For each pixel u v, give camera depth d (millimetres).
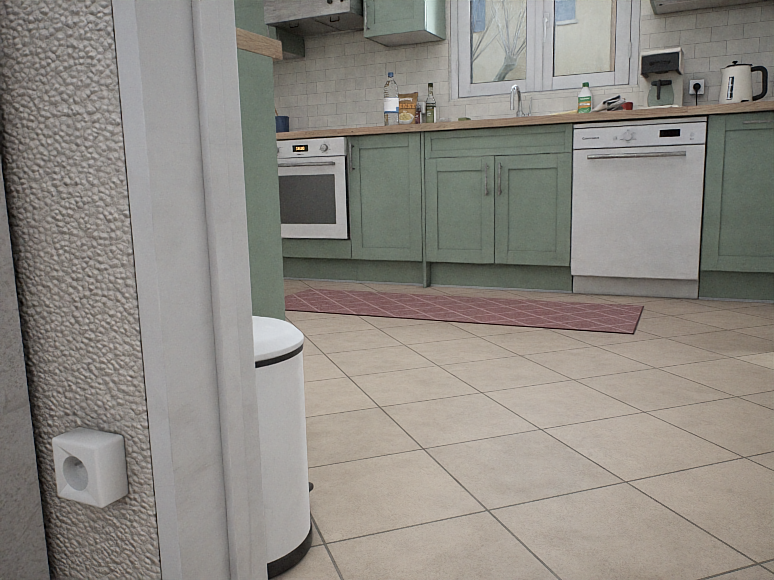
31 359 773
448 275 3773
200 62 697
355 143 3822
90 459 696
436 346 2433
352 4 3849
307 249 4078
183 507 718
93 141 675
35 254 741
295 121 4639
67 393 754
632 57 3666
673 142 3091
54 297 738
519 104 3876
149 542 735
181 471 712
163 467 706
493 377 2035
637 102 3677
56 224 718
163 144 665
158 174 661
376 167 3798
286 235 4078
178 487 709
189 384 717
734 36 3430
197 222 716
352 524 1179
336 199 3887
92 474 698
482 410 1746
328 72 4468
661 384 1927
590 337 2513
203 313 731
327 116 4524
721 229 3087
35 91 700
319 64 4488
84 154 683
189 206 703
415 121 4119
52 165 706
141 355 694
